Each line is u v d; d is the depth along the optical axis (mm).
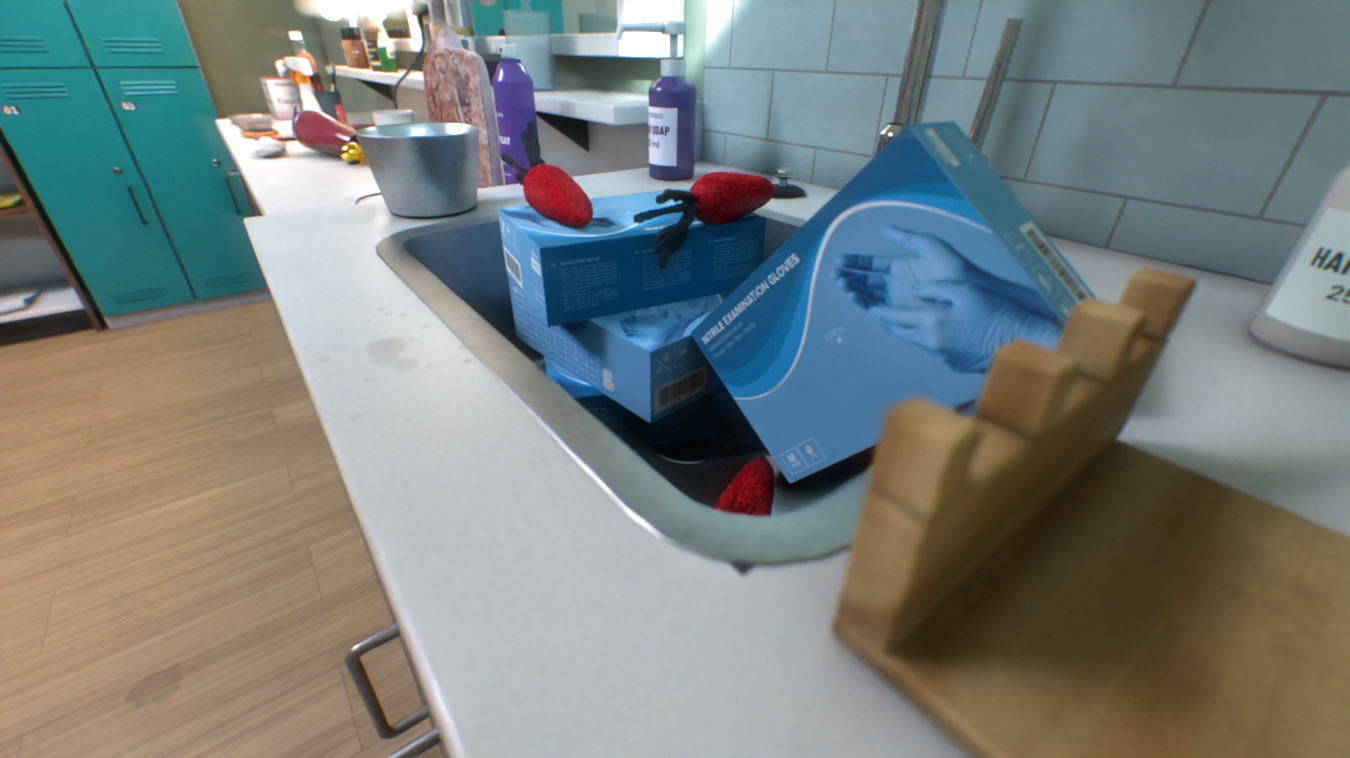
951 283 250
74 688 996
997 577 155
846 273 283
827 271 290
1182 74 382
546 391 250
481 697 133
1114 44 405
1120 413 192
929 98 518
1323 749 118
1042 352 135
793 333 316
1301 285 279
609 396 412
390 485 198
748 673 139
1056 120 446
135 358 2046
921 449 108
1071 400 153
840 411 312
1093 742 118
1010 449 134
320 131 1217
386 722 449
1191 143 388
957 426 108
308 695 988
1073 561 161
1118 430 204
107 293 2182
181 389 1864
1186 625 143
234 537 1305
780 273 309
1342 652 137
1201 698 127
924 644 138
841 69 579
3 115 1850
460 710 131
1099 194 438
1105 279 384
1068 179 451
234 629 1099
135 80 1997
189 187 2200
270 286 364
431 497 193
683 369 387
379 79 1472
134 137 2053
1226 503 182
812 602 157
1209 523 174
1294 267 283
